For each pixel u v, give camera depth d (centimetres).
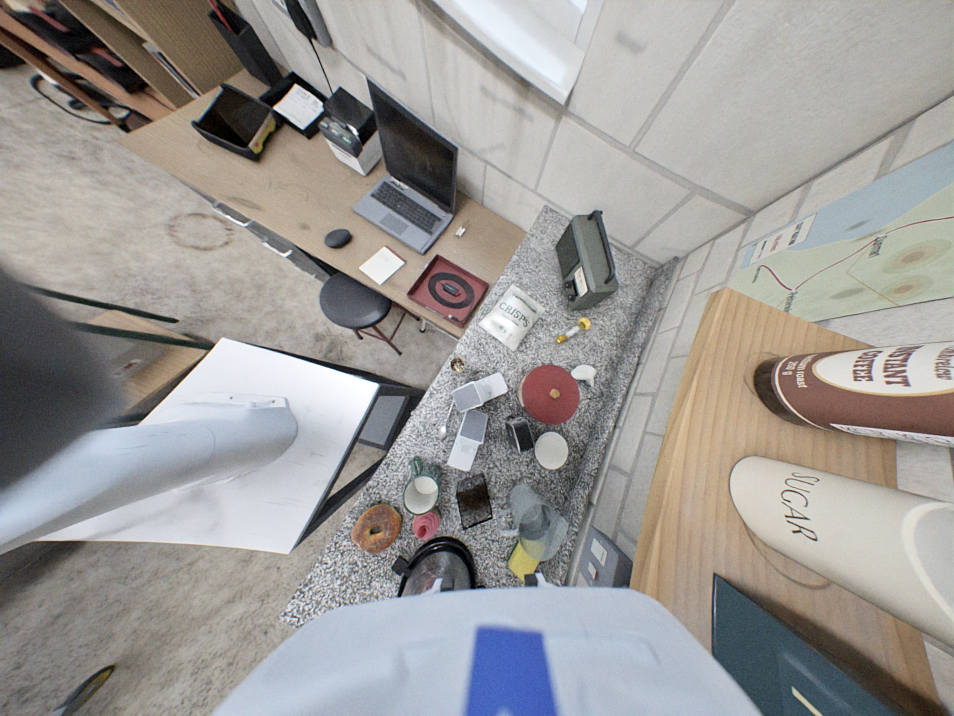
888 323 33.9
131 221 147.9
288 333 144.7
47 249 140.2
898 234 38.7
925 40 44.5
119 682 112.2
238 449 43.7
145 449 34.2
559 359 71.3
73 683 111.6
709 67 49.9
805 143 53.1
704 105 53.1
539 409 59.2
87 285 138.3
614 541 47.9
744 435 26.4
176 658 114.0
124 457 32.9
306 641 11.4
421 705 5.4
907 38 44.5
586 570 45.5
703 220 68.7
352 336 149.7
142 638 114.2
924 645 24.1
